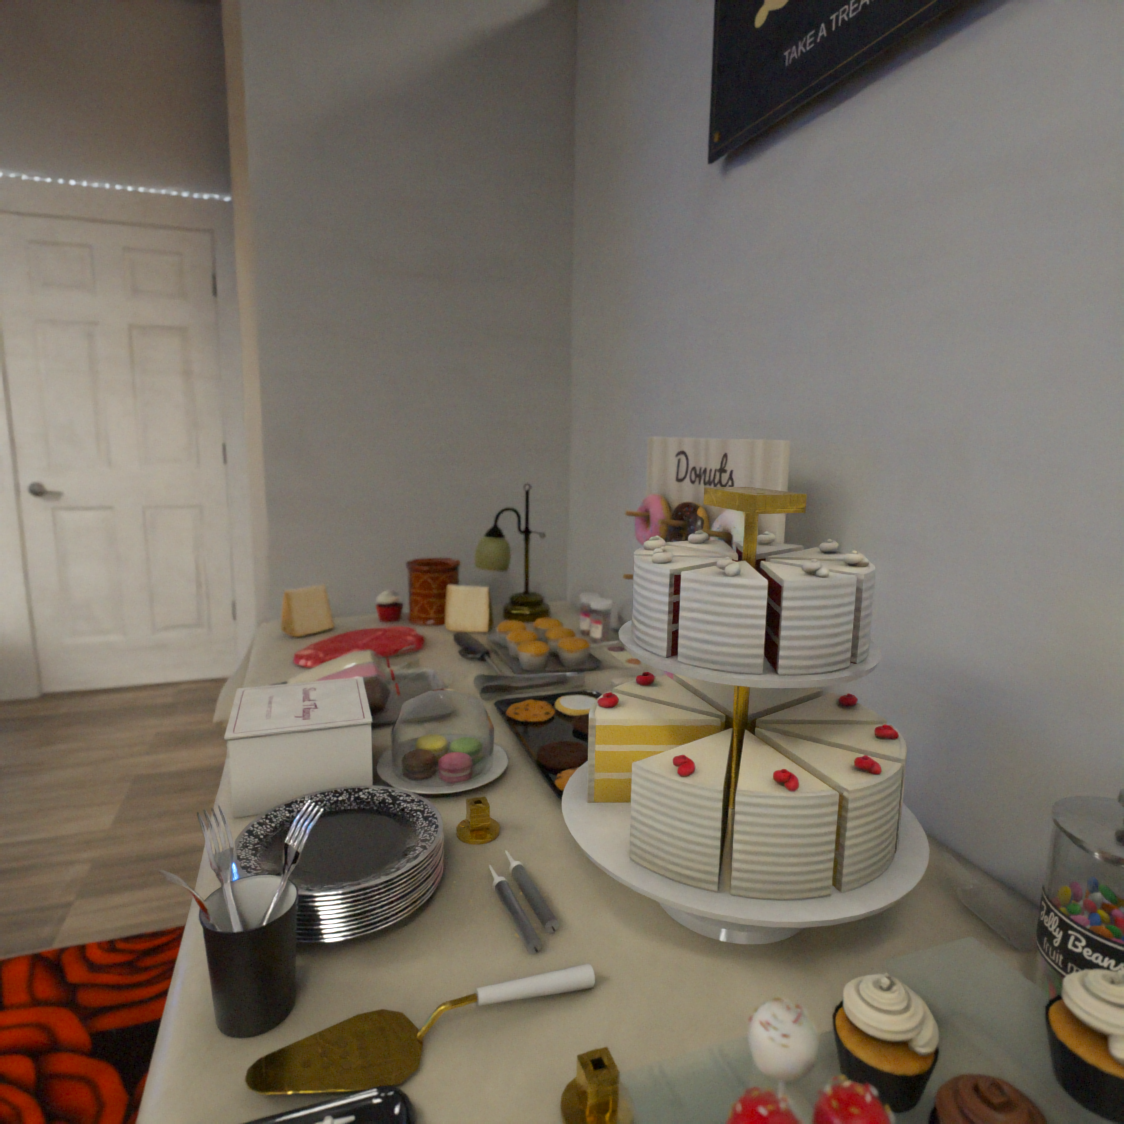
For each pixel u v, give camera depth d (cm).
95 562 324.3
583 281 174.7
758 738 63.8
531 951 61.2
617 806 68.6
